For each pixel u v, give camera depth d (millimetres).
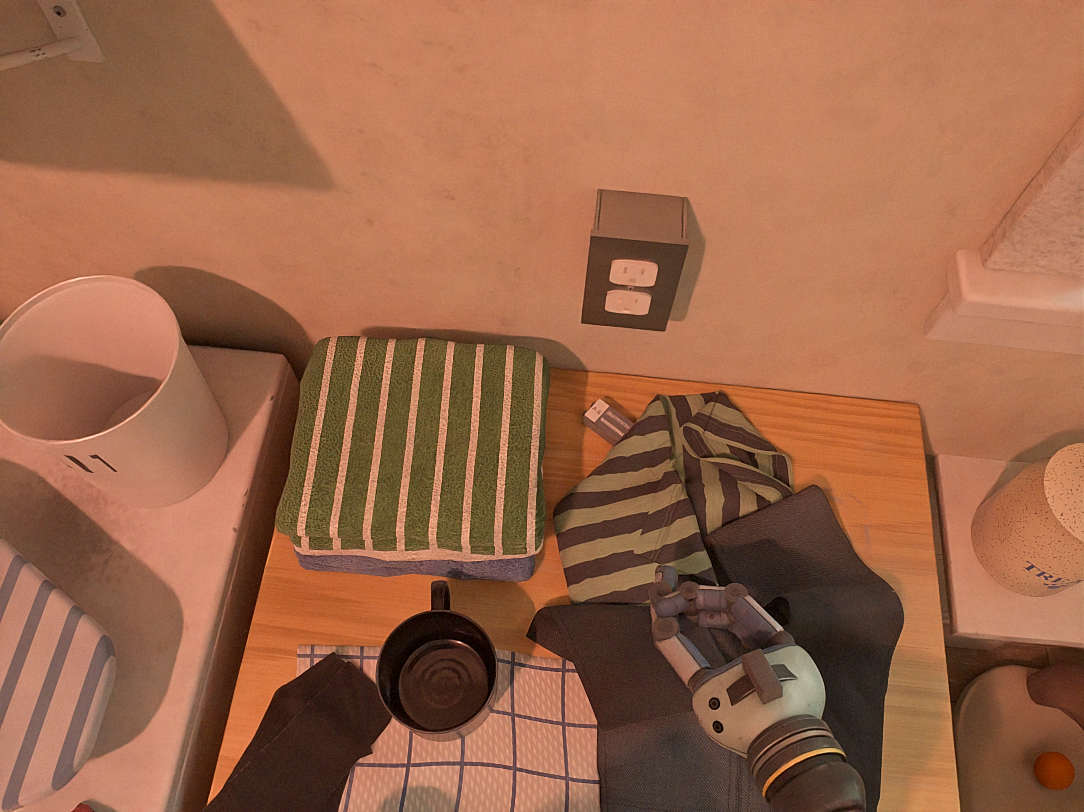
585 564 755
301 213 690
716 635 724
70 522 768
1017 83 509
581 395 852
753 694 567
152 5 521
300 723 693
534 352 761
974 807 1464
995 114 532
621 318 698
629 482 799
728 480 794
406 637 693
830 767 520
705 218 648
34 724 612
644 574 745
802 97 537
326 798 675
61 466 792
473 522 681
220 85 576
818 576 762
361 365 744
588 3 493
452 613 675
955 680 1622
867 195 608
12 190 698
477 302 780
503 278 743
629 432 808
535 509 690
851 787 506
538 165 616
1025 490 813
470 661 725
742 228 654
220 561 756
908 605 764
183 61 560
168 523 770
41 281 820
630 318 697
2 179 686
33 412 699
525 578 743
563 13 500
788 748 533
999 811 1461
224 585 752
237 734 700
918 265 671
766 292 723
